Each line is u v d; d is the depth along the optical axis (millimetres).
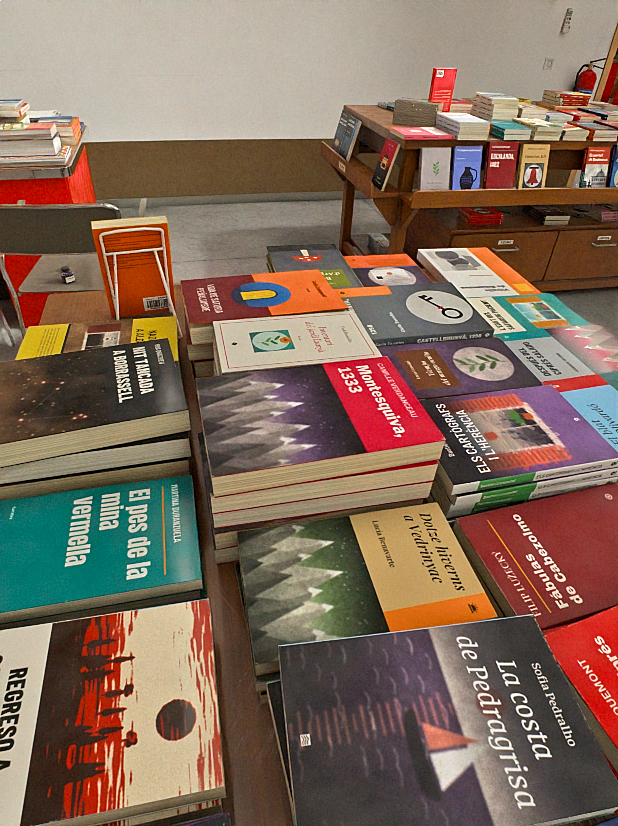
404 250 3177
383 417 507
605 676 372
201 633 408
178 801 332
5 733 345
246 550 470
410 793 293
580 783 299
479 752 311
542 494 567
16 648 391
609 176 2518
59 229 1689
